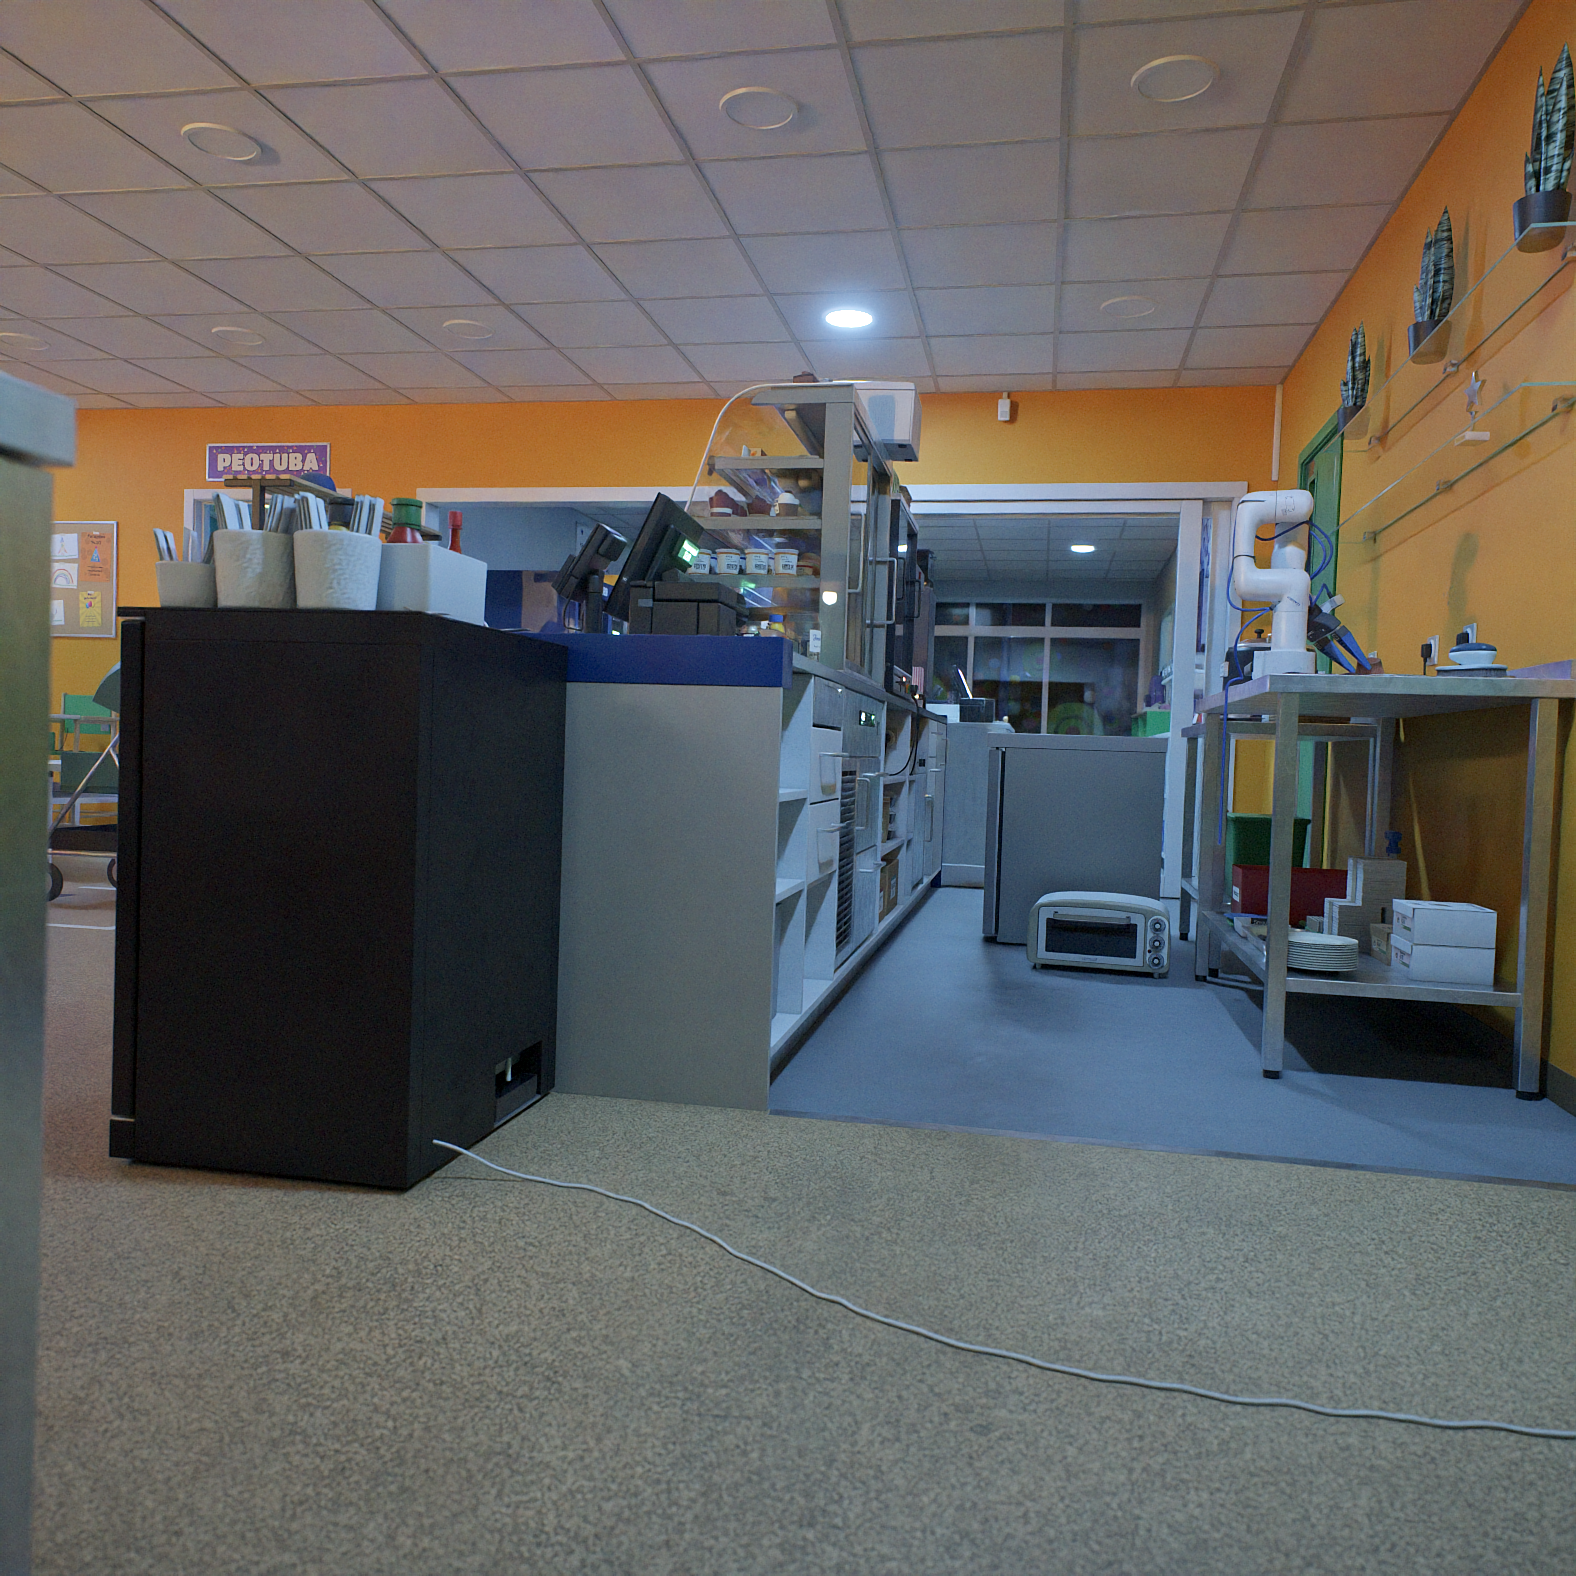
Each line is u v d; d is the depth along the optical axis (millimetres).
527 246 4891
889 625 4255
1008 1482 1226
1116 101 3687
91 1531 1111
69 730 7517
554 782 2452
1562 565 2803
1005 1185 2069
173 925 2000
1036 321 5539
